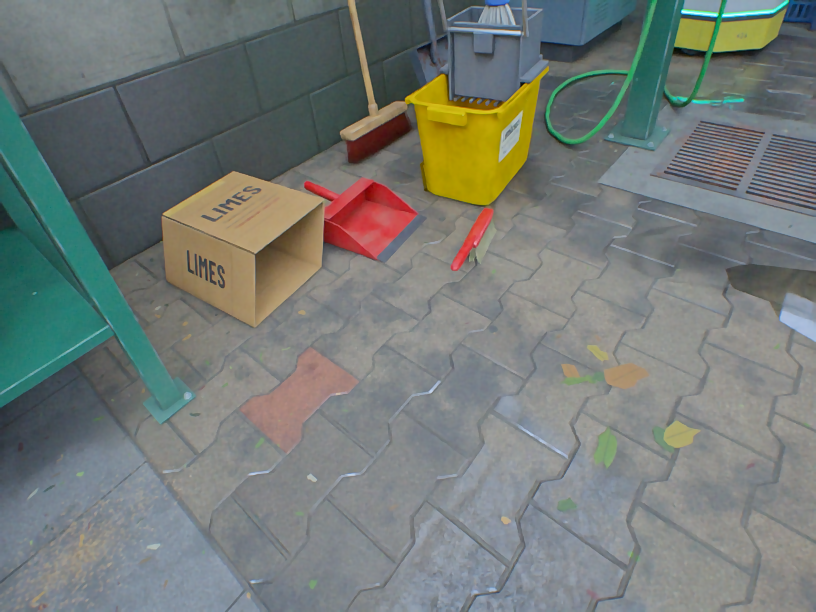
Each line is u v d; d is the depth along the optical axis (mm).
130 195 1281
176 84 1281
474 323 1039
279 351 1025
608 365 924
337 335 1046
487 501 747
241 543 731
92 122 1157
